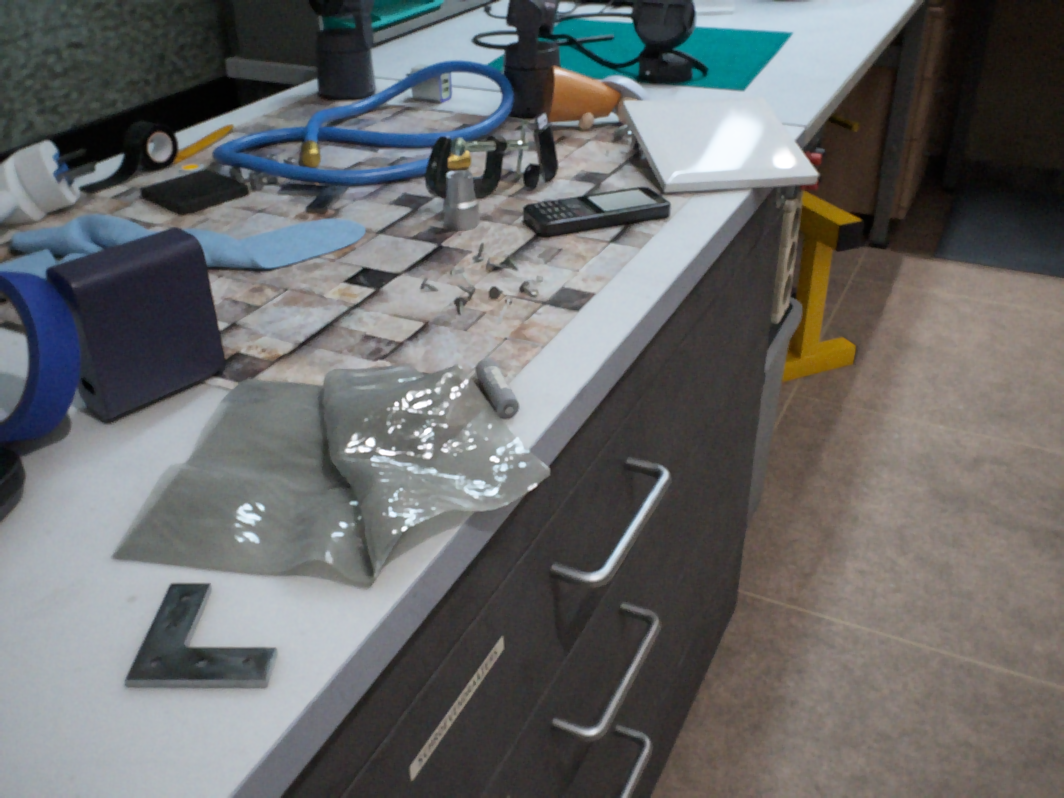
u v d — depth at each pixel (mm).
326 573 487
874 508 1689
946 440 1858
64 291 565
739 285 1022
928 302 2345
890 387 2022
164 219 887
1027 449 1829
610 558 694
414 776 557
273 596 474
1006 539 1615
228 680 424
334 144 1065
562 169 984
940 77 2657
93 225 820
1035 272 2471
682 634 1146
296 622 459
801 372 2052
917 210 2842
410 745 544
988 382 2033
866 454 1824
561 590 719
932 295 2376
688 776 1241
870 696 1344
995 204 2858
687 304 858
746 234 1001
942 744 1276
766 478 1766
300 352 675
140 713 415
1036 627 1448
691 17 1221
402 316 718
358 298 744
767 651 1416
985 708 1324
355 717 480
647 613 865
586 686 832
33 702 421
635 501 845
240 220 882
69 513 531
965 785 1223
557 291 749
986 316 2280
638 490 846
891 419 1922
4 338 702
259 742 402
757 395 1245
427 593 496
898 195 2576
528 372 650
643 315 718
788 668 1389
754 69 1313
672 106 1008
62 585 483
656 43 1227
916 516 1669
